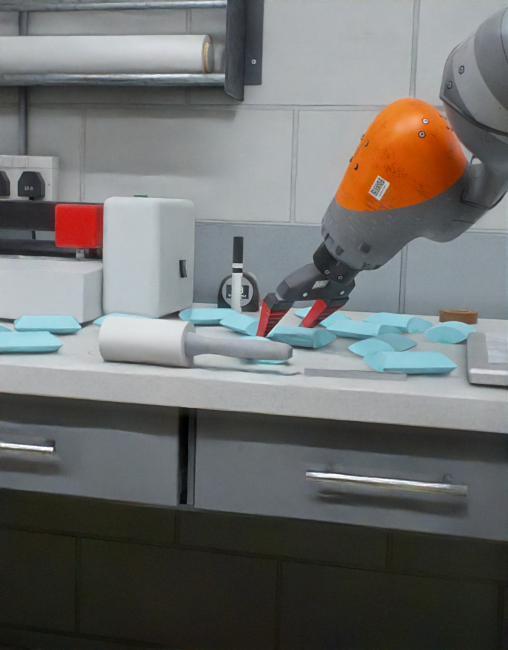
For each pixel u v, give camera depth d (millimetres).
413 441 1030
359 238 1126
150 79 1664
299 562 1801
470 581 1731
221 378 1015
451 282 1681
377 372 1042
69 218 1507
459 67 943
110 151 1798
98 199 1814
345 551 1778
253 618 1834
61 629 1931
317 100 1700
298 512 1068
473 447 1016
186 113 1757
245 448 1074
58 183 1824
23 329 1274
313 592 1801
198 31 1735
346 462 1049
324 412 991
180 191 1775
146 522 1863
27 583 1937
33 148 1833
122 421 1104
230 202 1756
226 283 1638
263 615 1829
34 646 1949
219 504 1088
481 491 1019
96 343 1232
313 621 1807
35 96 1820
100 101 1792
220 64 1733
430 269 1687
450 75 955
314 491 1061
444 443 1022
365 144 1092
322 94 1697
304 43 1694
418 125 1050
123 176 1798
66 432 1122
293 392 996
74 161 1816
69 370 1052
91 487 1122
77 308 1370
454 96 950
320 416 993
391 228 1106
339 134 1698
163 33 1750
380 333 1321
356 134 1691
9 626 1957
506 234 1651
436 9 1637
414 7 1645
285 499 1070
